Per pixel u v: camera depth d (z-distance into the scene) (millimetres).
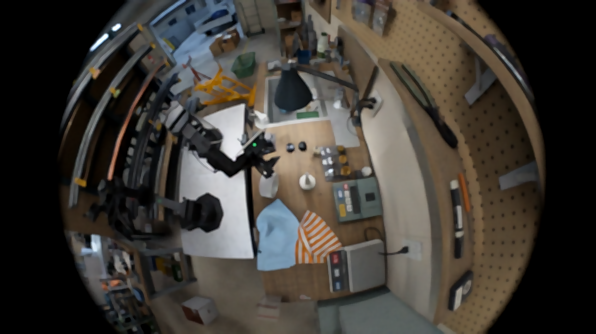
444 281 124
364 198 588
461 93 140
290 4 1505
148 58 1977
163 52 2190
